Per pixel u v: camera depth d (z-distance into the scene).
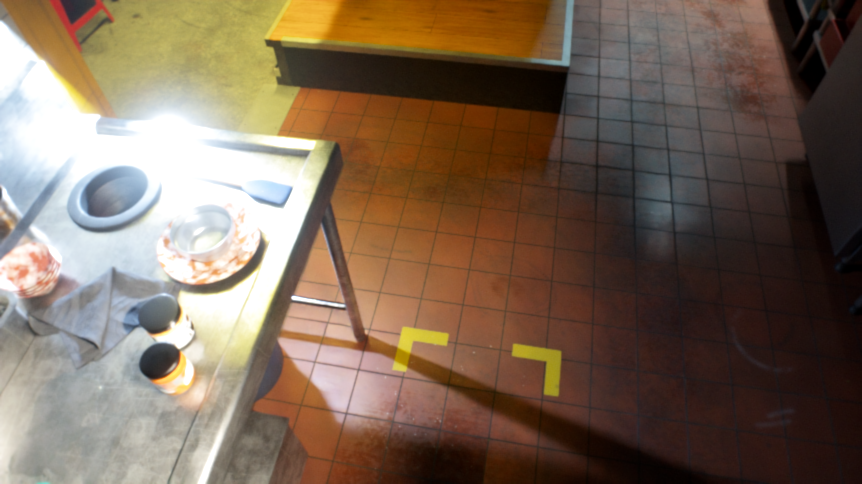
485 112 2.639
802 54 2.853
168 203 1.225
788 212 2.254
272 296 1.058
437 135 2.557
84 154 1.322
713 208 2.275
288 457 1.536
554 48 2.490
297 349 1.958
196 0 3.277
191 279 1.080
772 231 2.201
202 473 0.872
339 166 1.321
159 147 1.328
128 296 1.085
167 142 1.337
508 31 2.571
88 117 1.369
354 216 2.296
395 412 1.820
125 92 2.800
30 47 1.258
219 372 0.971
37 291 1.061
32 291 1.049
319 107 2.689
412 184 2.389
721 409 1.795
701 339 1.940
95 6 3.038
